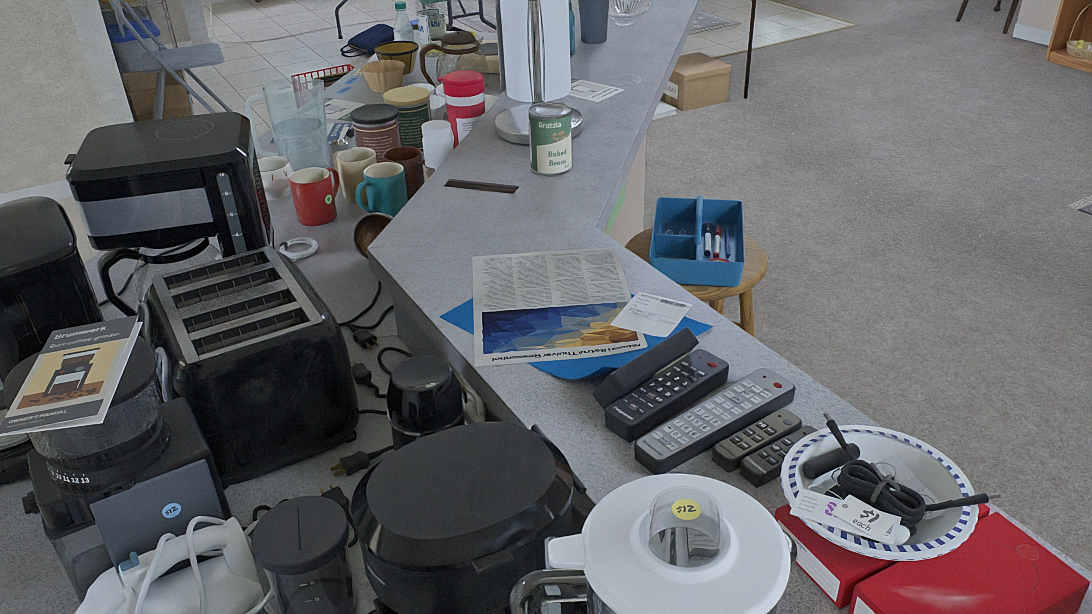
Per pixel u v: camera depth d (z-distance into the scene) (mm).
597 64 2087
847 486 773
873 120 4650
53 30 3800
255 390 1087
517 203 1467
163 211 1258
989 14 6306
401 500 759
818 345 2953
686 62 4917
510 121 1719
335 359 1132
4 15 3686
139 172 1222
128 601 879
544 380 1057
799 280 3309
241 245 1314
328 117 2305
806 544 784
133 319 943
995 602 719
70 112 3978
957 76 5200
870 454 839
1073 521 2267
